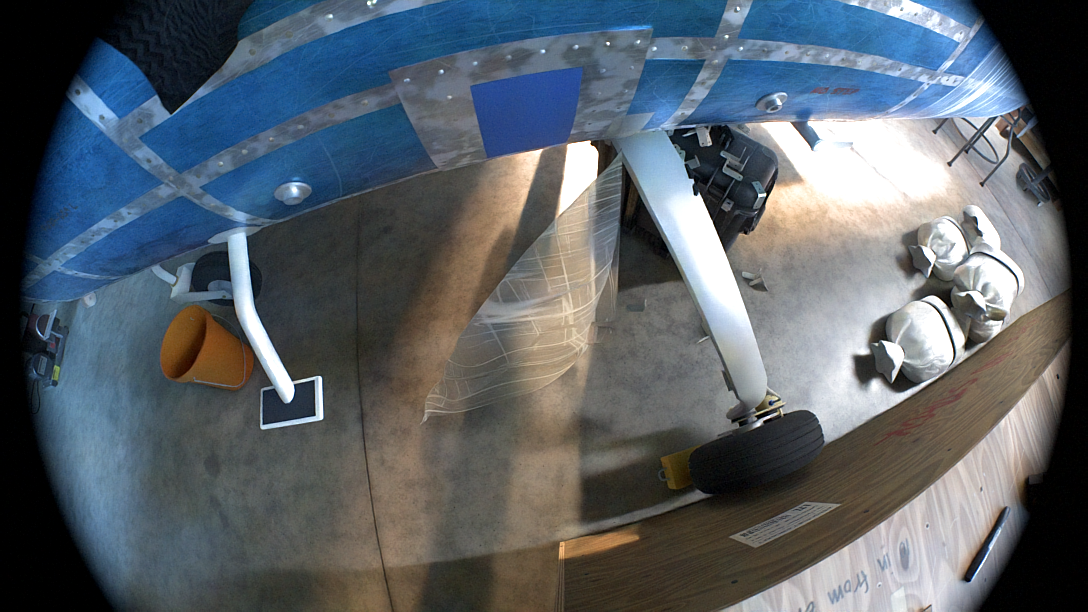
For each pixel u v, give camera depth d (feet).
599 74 0.989
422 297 3.913
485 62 0.863
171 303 4.141
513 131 1.210
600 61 0.937
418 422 3.364
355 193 1.432
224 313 3.993
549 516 2.972
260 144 0.862
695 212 1.931
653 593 1.189
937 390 2.472
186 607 2.387
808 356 3.409
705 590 1.056
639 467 3.107
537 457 3.195
